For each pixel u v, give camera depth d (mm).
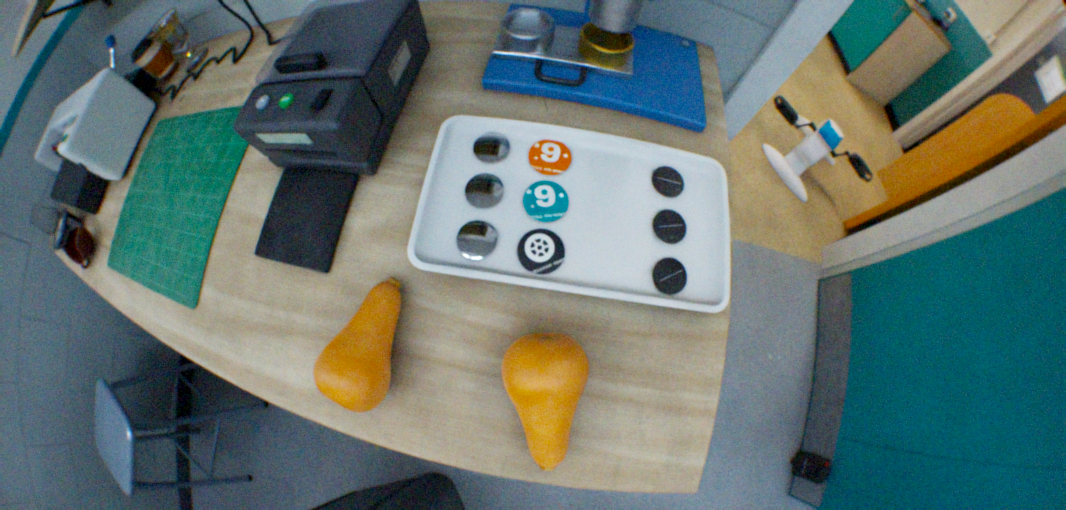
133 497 588
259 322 303
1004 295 240
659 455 275
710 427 279
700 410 283
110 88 252
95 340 559
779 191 1238
